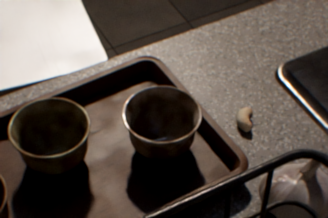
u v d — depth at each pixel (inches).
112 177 18.63
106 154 19.17
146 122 19.33
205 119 19.33
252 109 20.83
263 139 20.02
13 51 26.84
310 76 21.76
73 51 26.94
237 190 18.73
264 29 23.42
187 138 17.52
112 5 80.10
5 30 27.68
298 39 23.11
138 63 20.90
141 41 75.90
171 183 18.54
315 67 22.05
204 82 21.58
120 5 80.14
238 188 18.78
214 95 21.20
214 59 22.32
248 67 22.10
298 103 21.01
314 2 24.52
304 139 20.06
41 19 28.22
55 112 18.47
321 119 20.41
